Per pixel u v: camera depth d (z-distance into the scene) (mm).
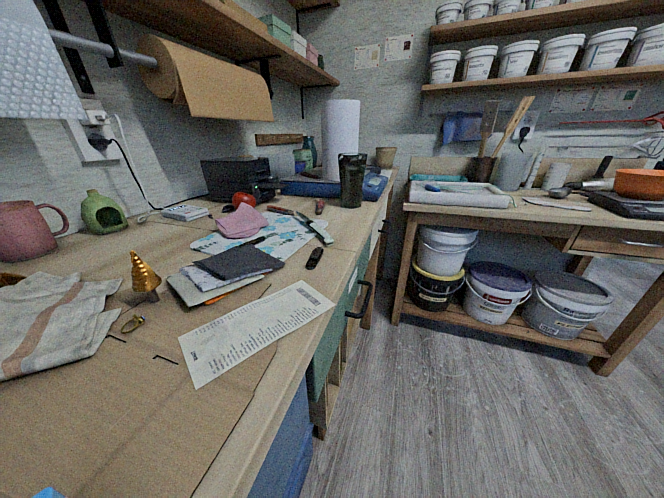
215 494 139
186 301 274
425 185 1163
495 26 980
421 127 1361
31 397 191
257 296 305
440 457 842
